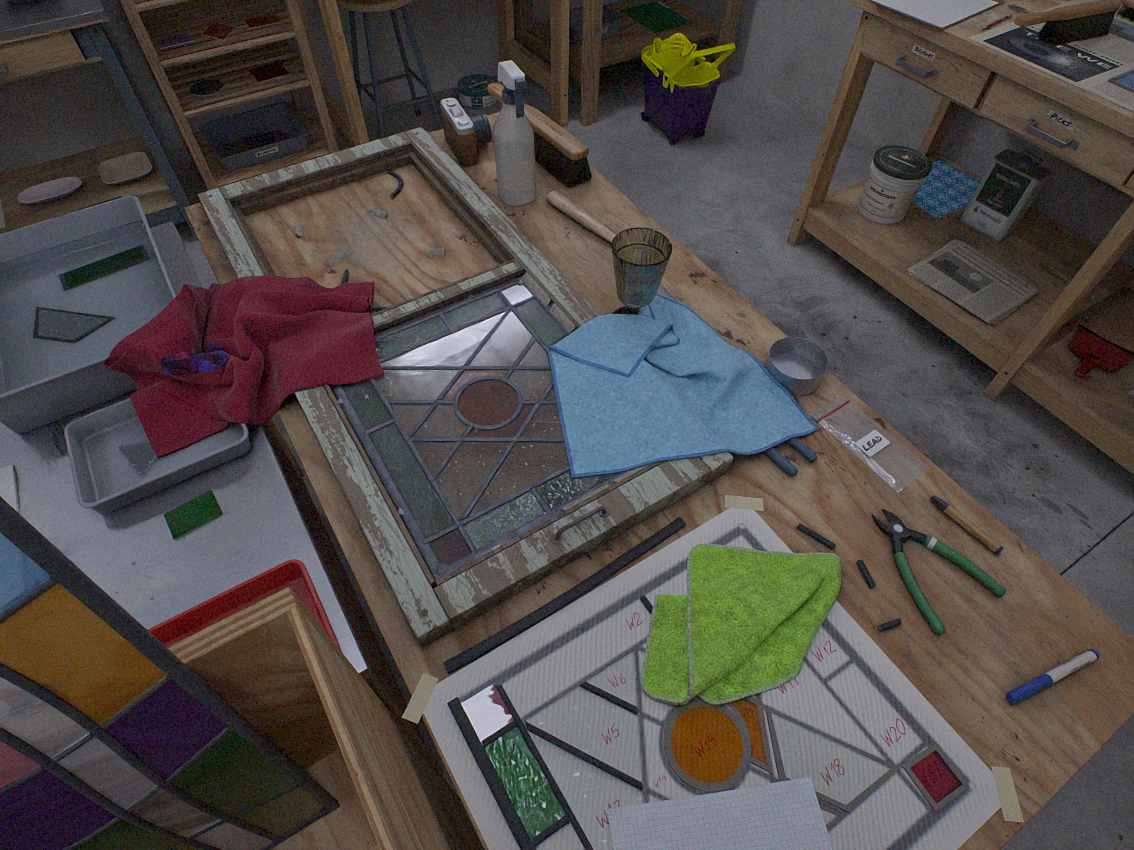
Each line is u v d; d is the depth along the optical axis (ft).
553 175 4.270
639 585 2.600
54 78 7.743
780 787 2.162
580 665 2.410
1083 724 2.297
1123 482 6.112
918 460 2.974
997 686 2.375
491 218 3.838
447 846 2.110
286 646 1.617
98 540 2.762
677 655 2.409
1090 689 2.370
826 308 7.499
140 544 2.754
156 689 1.403
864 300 7.588
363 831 2.141
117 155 8.276
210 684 1.548
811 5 9.228
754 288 7.690
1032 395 6.347
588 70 9.194
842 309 7.492
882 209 7.422
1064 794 4.541
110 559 2.711
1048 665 2.422
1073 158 5.126
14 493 2.873
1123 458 5.854
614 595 2.574
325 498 2.825
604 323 3.278
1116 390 6.062
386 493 2.709
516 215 4.047
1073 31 5.272
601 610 2.537
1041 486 6.078
